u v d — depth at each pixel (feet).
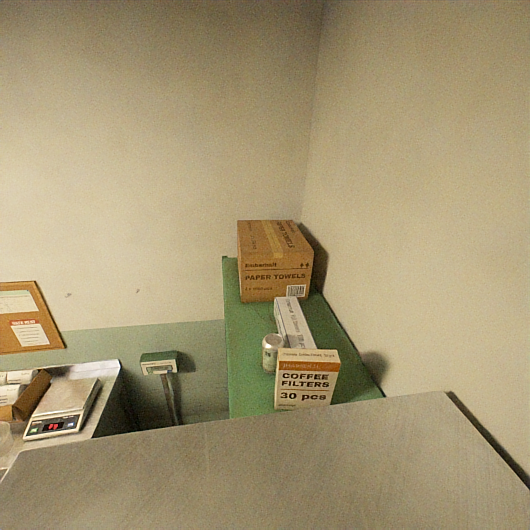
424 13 1.822
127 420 6.454
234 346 2.899
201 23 3.316
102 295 4.938
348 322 3.132
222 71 3.578
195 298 5.292
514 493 1.213
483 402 1.517
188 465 1.259
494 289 1.420
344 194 3.086
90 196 4.079
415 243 1.980
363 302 2.772
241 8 3.308
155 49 3.367
